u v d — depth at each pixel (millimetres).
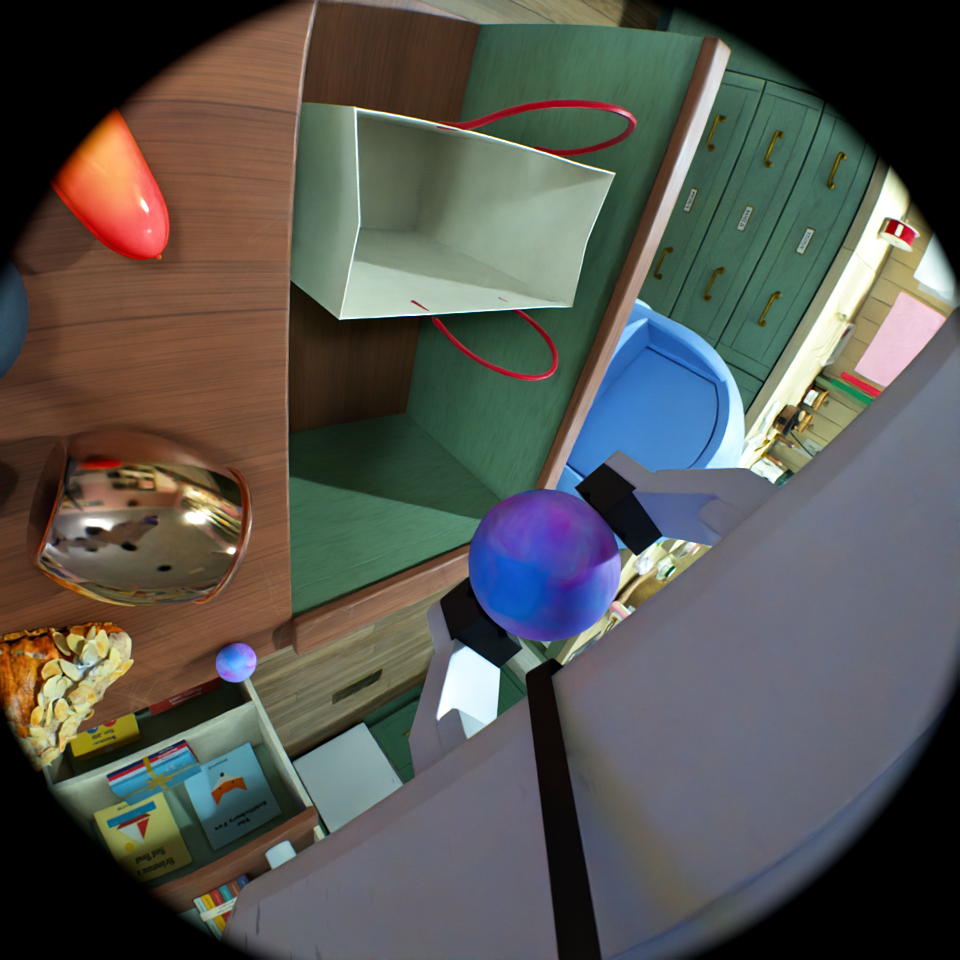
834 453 65
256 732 1455
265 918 72
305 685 2398
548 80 451
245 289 243
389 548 559
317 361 653
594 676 68
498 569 95
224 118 185
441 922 56
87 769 1271
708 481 87
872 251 1154
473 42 499
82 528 181
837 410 1647
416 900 60
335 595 487
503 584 94
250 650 406
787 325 1222
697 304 1407
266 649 452
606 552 96
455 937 53
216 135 188
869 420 64
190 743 1250
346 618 483
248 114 191
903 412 60
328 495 608
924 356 64
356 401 742
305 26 177
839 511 59
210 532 224
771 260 1206
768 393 1291
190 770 1246
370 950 58
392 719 3179
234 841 1262
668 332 729
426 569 538
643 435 745
